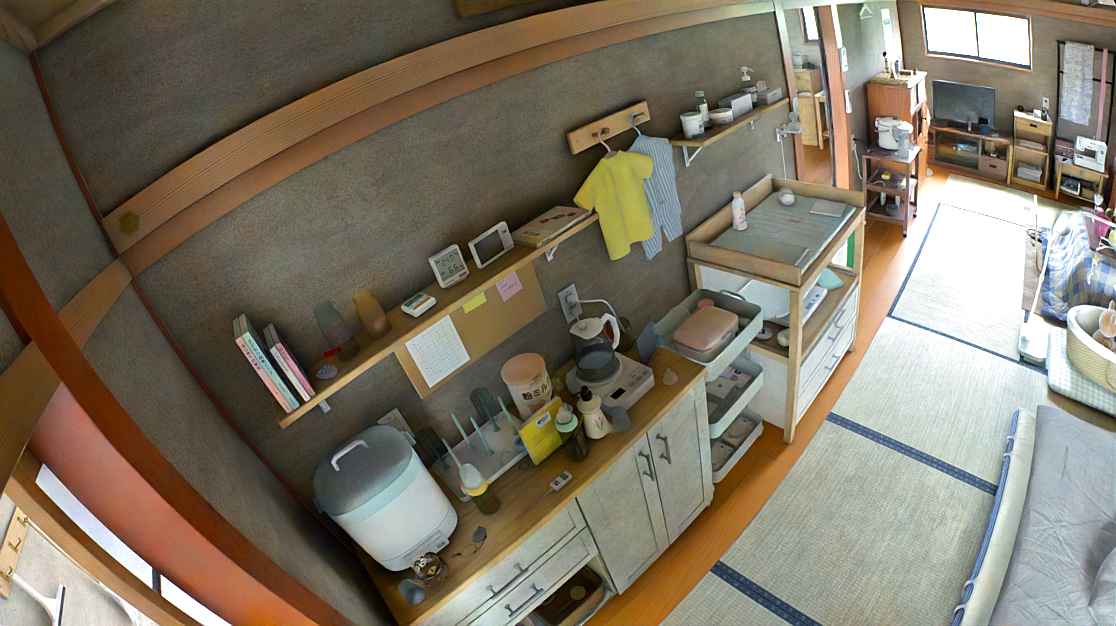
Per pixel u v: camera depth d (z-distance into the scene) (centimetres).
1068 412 135.3
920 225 299.0
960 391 179.7
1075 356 141.9
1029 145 271.2
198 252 88.6
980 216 281.1
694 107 172.1
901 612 120.0
